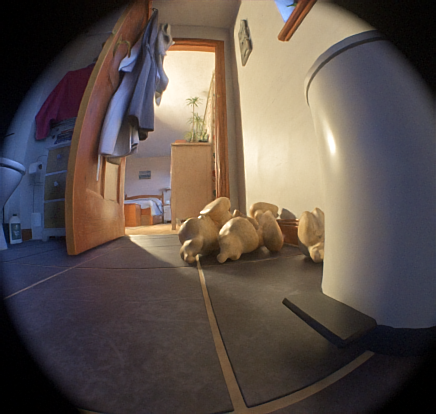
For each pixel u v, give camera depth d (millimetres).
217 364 101
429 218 61
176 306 196
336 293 128
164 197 5775
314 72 121
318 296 128
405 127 65
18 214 670
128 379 74
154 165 5655
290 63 477
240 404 65
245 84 981
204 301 214
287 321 154
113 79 552
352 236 113
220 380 85
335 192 133
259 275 310
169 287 258
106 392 57
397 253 78
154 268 369
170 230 1716
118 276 292
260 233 490
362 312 97
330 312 100
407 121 63
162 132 3959
